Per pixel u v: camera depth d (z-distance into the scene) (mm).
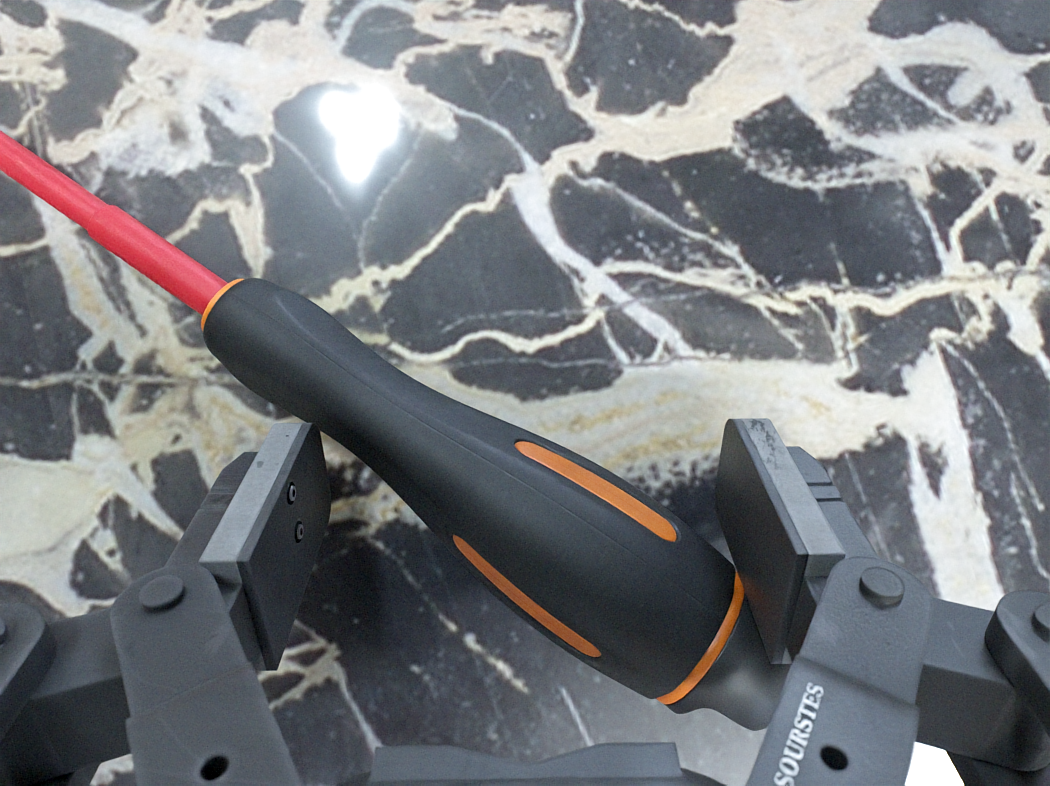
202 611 87
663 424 145
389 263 146
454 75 150
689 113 151
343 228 147
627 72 151
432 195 148
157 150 147
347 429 126
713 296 147
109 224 134
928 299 149
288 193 147
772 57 152
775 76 152
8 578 139
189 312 144
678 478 144
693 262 148
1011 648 83
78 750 88
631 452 144
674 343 146
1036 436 147
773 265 148
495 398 144
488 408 144
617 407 145
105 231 134
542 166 149
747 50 152
